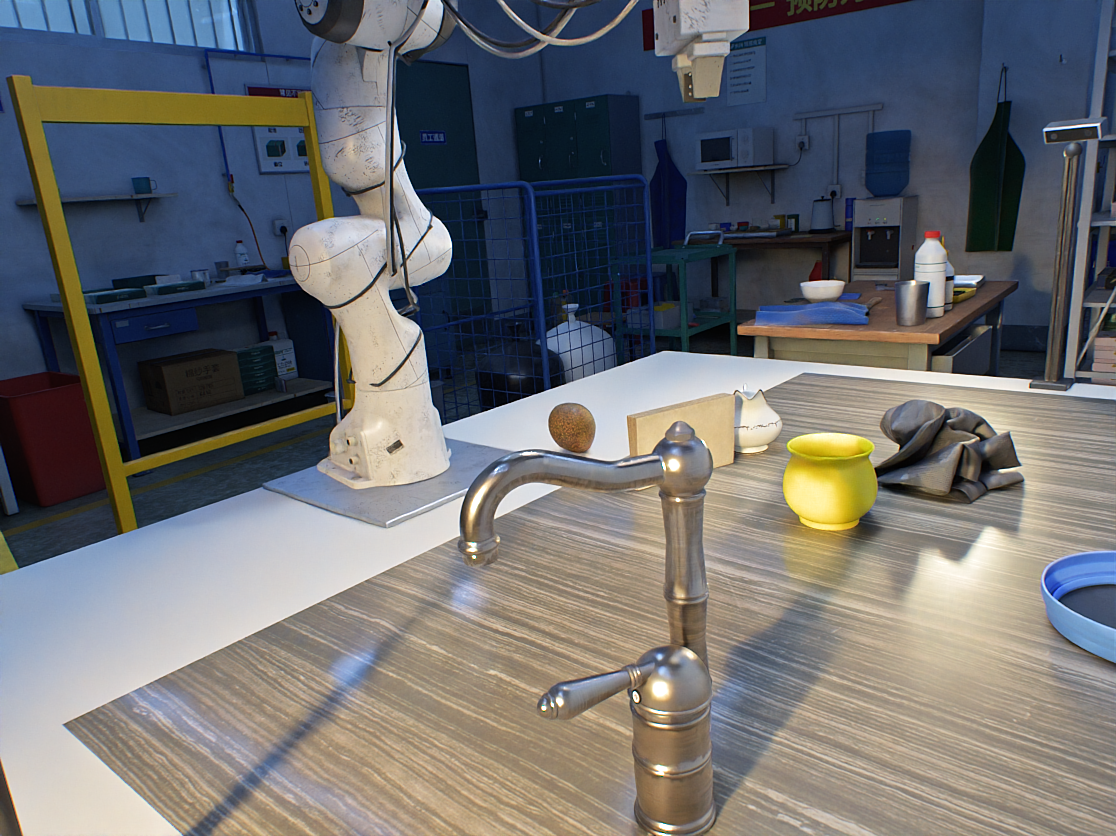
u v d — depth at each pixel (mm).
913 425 1121
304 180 5285
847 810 562
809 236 5432
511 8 6593
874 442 1296
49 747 696
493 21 6451
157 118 2220
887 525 996
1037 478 1106
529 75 6843
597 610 847
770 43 5785
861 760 607
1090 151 3434
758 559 933
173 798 622
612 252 6476
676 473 545
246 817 597
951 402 1478
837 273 5920
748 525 1025
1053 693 668
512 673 748
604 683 508
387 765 640
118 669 807
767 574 897
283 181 5169
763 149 5803
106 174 4358
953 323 1923
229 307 4976
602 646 781
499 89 6584
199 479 3827
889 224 5281
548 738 656
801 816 559
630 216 6574
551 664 758
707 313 4355
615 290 3837
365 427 1227
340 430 1289
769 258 6194
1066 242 1452
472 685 734
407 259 1190
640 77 6439
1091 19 4494
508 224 6838
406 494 1195
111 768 662
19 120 1986
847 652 743
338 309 1167
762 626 795
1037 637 745
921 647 742
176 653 828
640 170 6614
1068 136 1412
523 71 6781
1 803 442
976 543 934
